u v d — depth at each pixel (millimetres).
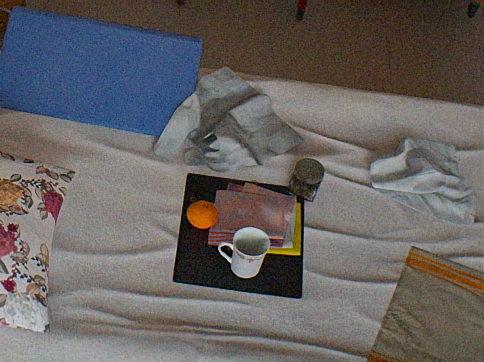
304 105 2457
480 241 2116
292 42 3755
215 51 3697
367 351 1882
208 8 3908
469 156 2334
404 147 2313
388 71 3635
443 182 2242
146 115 2365
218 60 3656
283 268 2057
